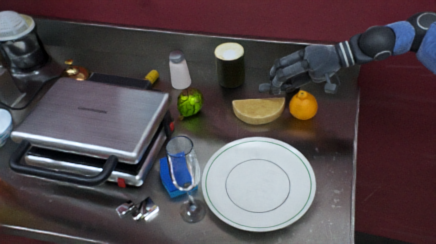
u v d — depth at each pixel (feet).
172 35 4.113
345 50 3.200
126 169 3.139
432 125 4.193
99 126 3.139
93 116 3.220
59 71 4.323
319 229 2.870
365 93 4.115
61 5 4.325
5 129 3.496
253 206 3.002
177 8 3.975
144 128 3.087
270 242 2.828
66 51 4.561
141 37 4.235
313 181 3.044
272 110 3.561
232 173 3.218
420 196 4.951
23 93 4.092
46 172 2.929
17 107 3.982
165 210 3.062
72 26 4.376
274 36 3.914
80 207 3.146
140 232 2.957
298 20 3.738
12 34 4.060
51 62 4.440
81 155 3.273
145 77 4.000
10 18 4.033
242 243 2.837
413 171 4.698
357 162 4.824
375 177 4.923
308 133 3.474
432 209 5.054
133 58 4.392
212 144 3.469
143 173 3.162
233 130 3.562
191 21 4.036
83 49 4.567
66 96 3.408
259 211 2.970
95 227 3.018
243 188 3.114
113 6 4.158
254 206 3.001
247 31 3.951
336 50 3.236
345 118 3.561
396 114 4.204
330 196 3.041
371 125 4.383
